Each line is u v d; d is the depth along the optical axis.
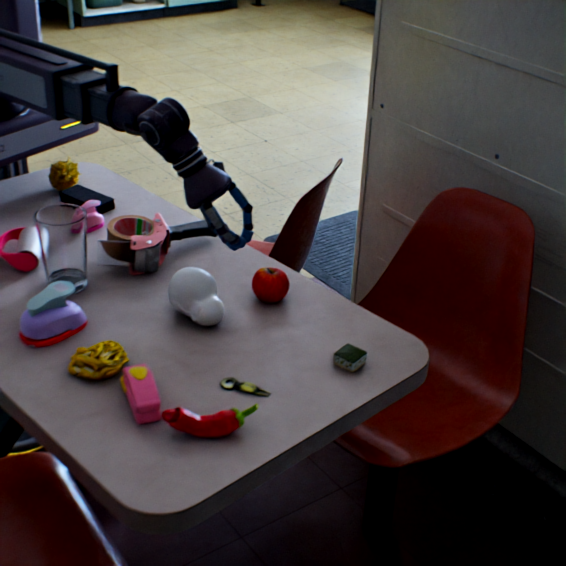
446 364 1.970
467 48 1.932
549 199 1.863
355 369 1.442
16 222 1.872
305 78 5.278
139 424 1.311
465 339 1.963
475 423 1.786
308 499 2.218
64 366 1.431
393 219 2.307
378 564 2.043
